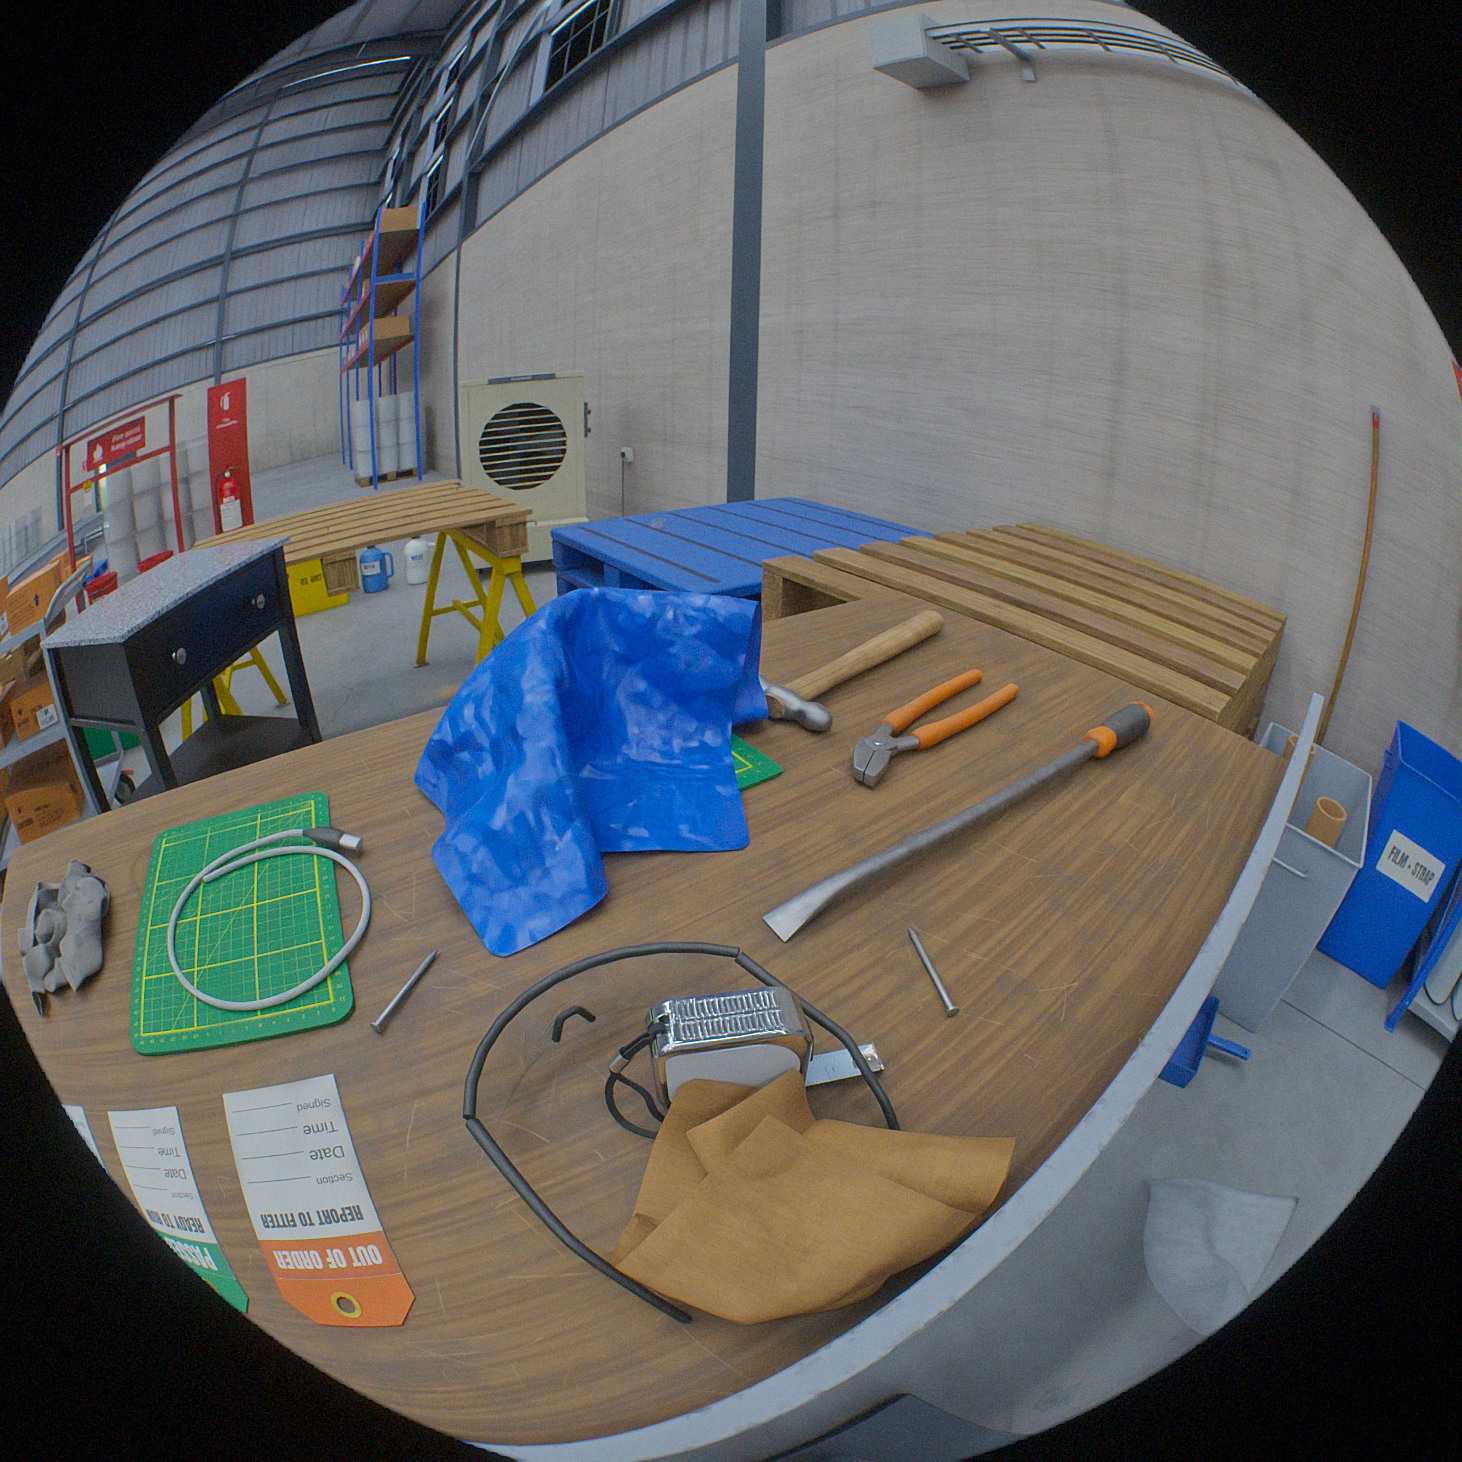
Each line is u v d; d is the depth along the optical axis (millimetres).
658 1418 112
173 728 2121
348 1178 193
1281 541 1450
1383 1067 718
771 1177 186
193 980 264
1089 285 1686
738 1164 187
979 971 334
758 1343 152
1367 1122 593
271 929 319
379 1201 188
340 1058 255
